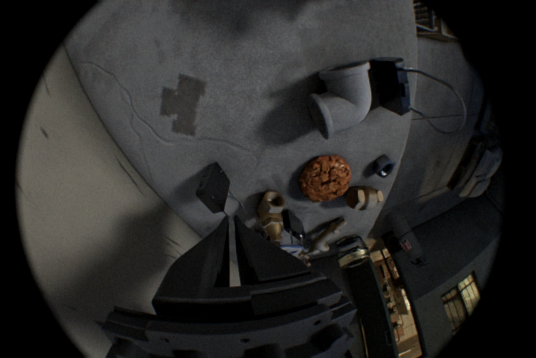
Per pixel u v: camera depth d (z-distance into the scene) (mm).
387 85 93
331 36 85
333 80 91
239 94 127
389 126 140
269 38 91
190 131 151
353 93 89
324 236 269
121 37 65
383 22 62
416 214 1469
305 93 126
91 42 53
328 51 95
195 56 98
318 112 133
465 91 348
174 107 130
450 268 964
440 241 1331
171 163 180
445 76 364
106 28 51
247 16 76
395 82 81
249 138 160
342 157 176
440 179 999
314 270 2022
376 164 175
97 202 117
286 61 106
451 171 909
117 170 154
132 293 123
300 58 103
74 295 52
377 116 134
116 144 154
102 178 128
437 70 366
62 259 56
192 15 70
